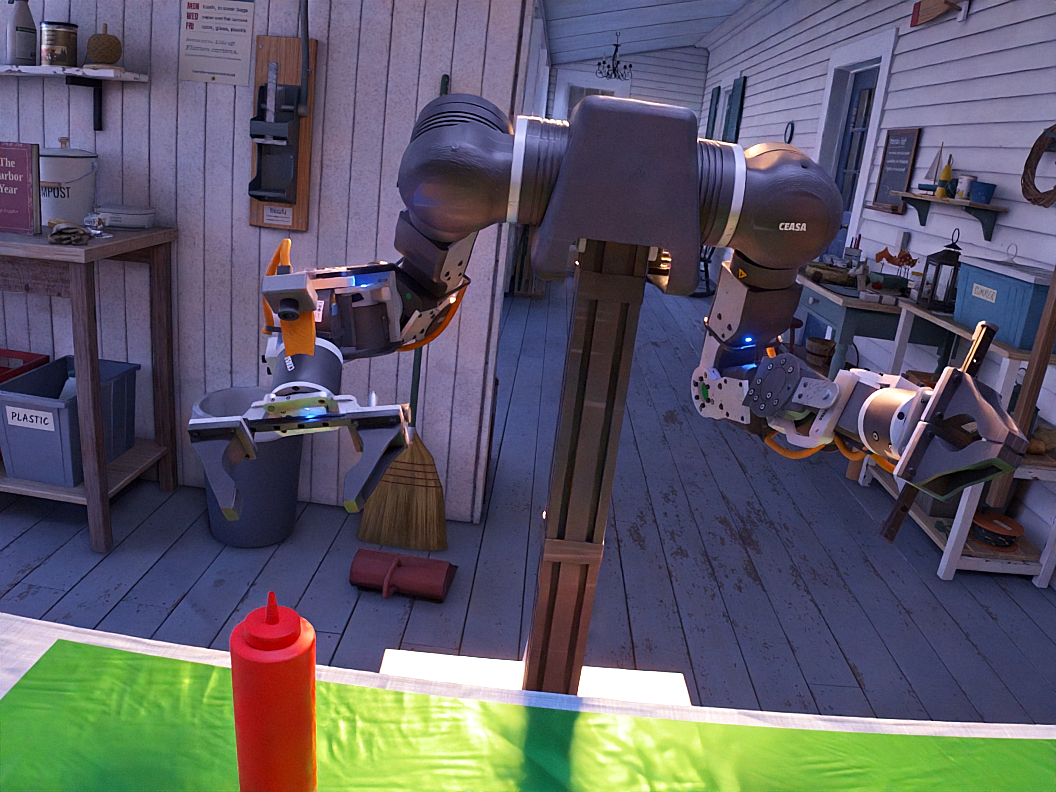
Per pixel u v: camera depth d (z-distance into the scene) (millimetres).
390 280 773
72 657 650
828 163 5426
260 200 2171
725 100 9093
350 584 2075
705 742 658
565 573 806
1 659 630
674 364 4809
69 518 2185
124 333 2331
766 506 2897
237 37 2056
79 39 2060
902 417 547
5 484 2004
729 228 687
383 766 589
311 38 2058
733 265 754
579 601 828
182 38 2057
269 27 2049
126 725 586
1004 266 2383
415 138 676
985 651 2078
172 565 2039
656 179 654
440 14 2034
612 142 644
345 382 2364
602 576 2279
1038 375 2201
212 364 2356
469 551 2327
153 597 1889
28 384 2114
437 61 2073
